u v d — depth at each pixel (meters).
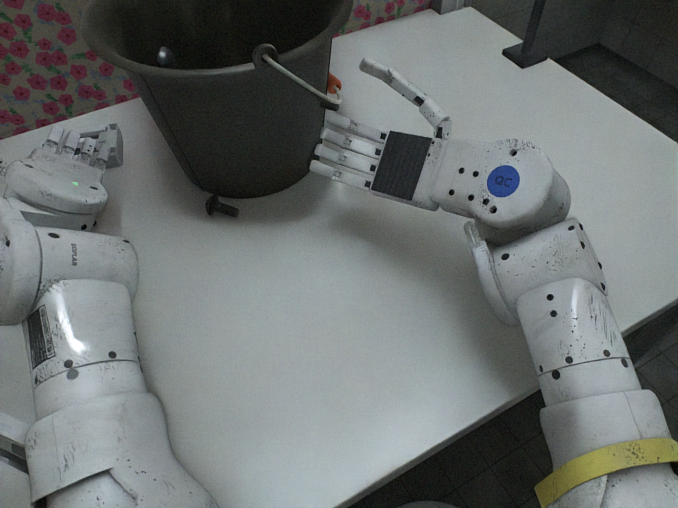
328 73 0.661
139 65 0.506
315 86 0.617
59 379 0.345
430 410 0.519
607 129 0.794
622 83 2.117
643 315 0.584
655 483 0.355
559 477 0.382
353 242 0.661
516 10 1.907
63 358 0.351
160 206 0.710
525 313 0.440
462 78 0.890
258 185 0.688
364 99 0.857
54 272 0.372
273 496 0.471
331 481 0.479
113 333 0.376
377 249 0.653
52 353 0.353
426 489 1.149
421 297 0.606
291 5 0.705
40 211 0.418
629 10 2.130
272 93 0.566
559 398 0.401
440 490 1.147
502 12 1.877
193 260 0.648
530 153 0.434
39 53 0.751
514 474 1.165
